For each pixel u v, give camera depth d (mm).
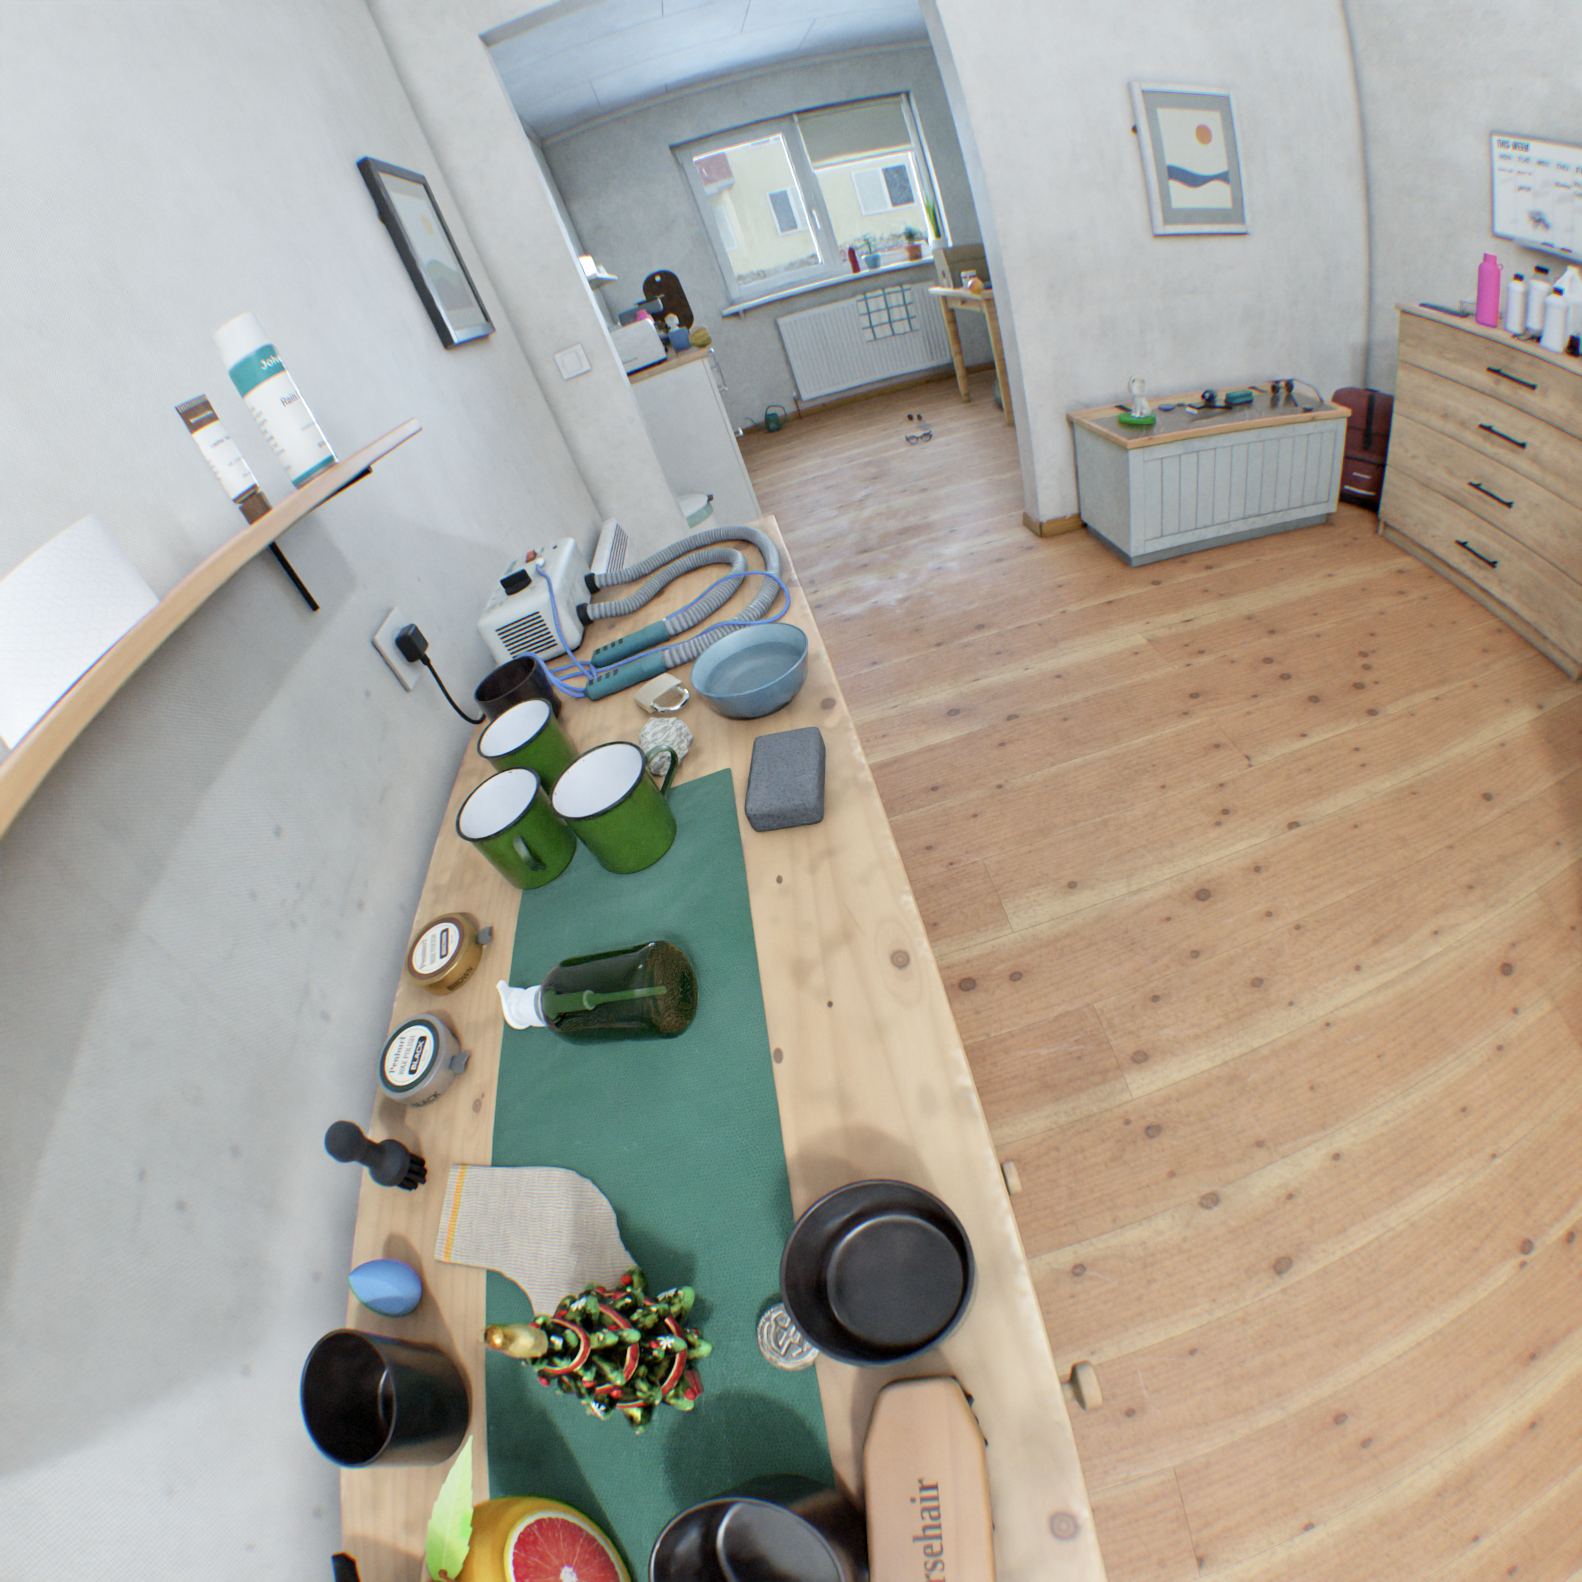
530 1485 255
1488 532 1207
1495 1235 545
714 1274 333
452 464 1007
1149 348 1720
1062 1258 827
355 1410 274
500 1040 492
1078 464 1965
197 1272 270
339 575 653
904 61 2488
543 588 841
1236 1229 757
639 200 3047
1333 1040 878
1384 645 1390
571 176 2856
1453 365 1060
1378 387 1688
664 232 3224
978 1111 359
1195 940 1097
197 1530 154
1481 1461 329
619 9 1361
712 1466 254
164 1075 312
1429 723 1187
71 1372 152
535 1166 406
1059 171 1313
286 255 563
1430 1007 828
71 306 261
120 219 286
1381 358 1596
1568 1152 544
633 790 521
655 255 3324
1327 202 1253
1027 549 2168
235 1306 283
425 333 971
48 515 277
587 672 839
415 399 904
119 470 344
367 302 772
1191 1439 574
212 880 406
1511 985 768
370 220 786
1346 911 1010
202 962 376
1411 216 1080
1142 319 1649
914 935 454
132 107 240
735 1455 256
